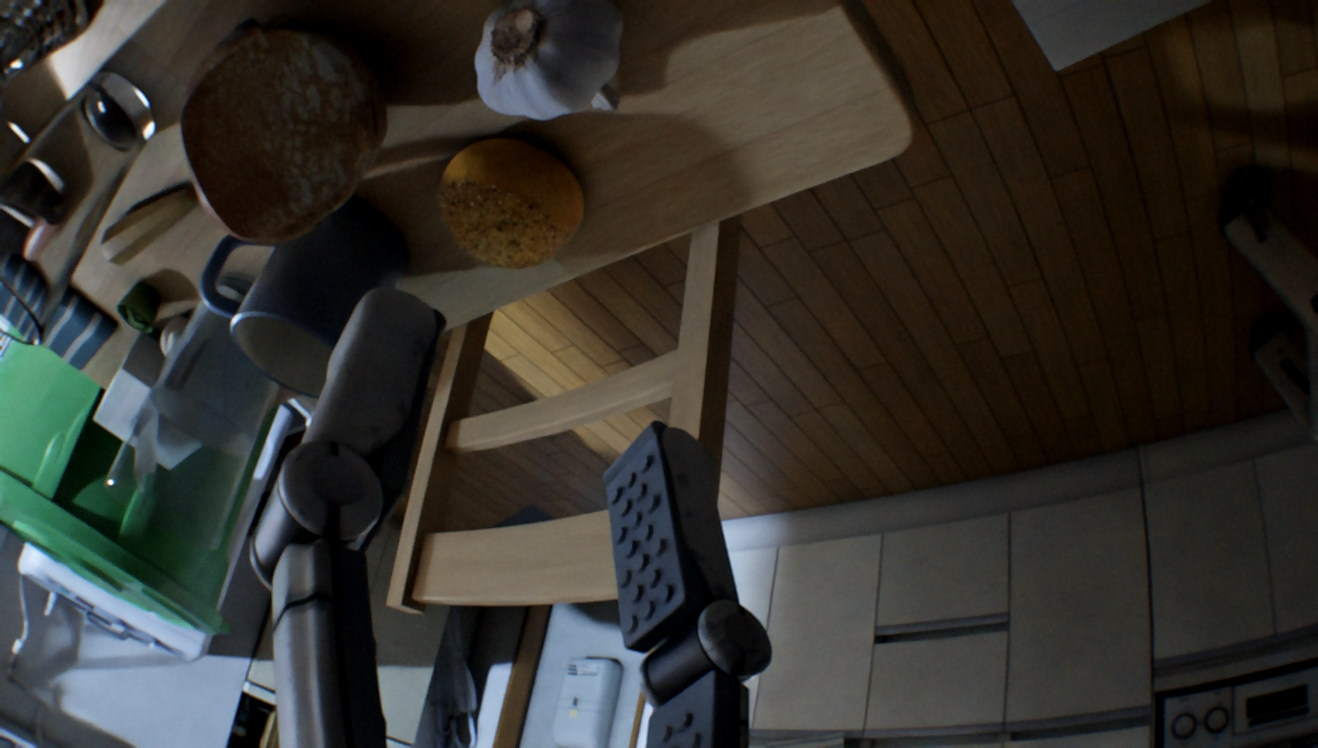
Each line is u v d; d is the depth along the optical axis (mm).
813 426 1858
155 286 534
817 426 1855
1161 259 1182
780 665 1965
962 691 1613
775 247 1387
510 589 697
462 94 339
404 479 85
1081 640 1492
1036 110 1020
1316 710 1008
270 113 291
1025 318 1397
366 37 317
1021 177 1130
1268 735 1066
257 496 1992
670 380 670
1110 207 1126
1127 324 1339
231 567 1871
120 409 643
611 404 718
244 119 290
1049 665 1510
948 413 1708
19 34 264
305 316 365
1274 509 1310
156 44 327
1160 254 1173
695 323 664
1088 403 1572
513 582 699
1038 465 1821
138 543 987
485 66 272
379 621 2818
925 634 1802
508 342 1802
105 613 1563
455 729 3238
